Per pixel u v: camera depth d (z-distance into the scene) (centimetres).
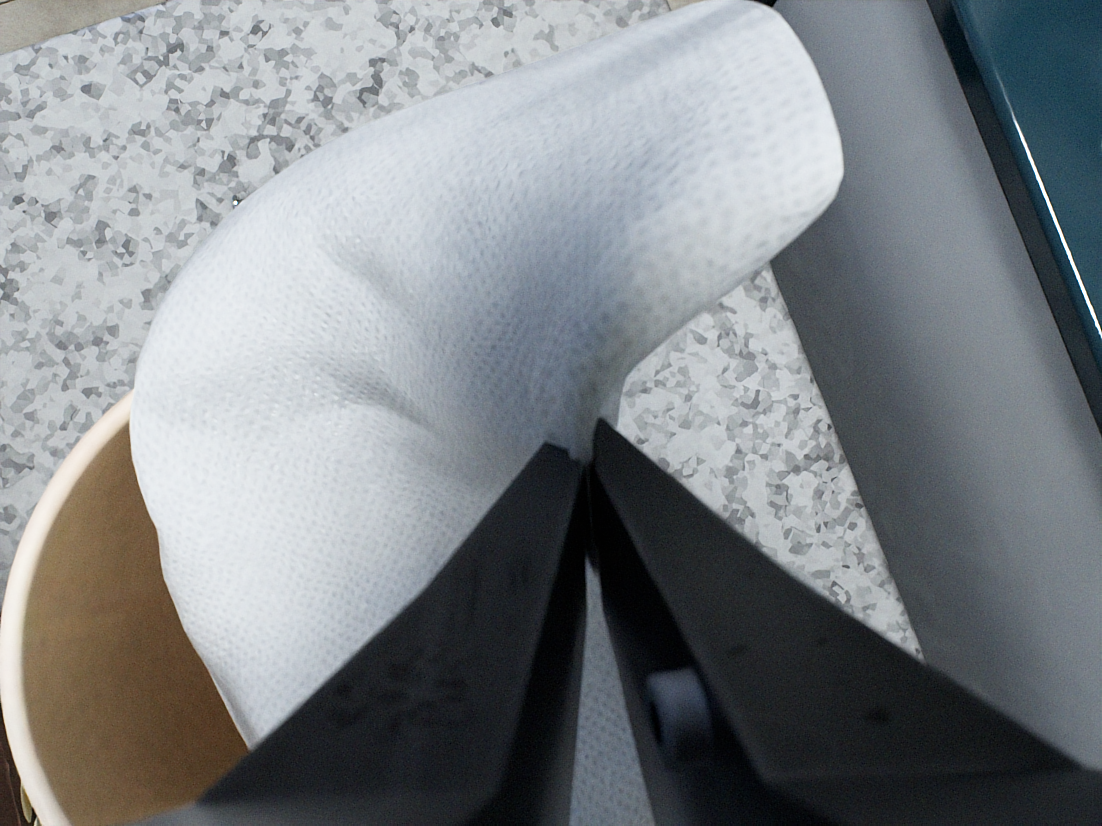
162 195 25.4
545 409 8.9
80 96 25.4
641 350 8.4
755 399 26.4
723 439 26.2
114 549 17.0
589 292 8.3
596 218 8.6
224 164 25.6
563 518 7.3
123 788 15.9
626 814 14.7
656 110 9.1
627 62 10.8
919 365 26.4
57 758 14.7
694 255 7.9
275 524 15.6
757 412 26.4
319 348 14.3
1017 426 22.8
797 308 33.3
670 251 7.9
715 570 6.3
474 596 6.2
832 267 29.4
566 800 7.4
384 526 15.9
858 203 26.4
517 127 11.1
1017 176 19.1
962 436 25.5
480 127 11.7
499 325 10.5
